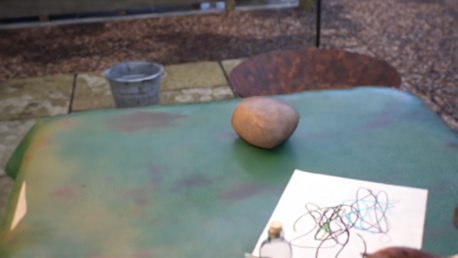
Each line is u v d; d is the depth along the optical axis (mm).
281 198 924
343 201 913
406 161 1013
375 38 3976
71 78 3505
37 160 1048
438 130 1080
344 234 838
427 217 869
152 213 903
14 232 869
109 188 972
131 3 4659
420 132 1080
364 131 1123
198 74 3491
